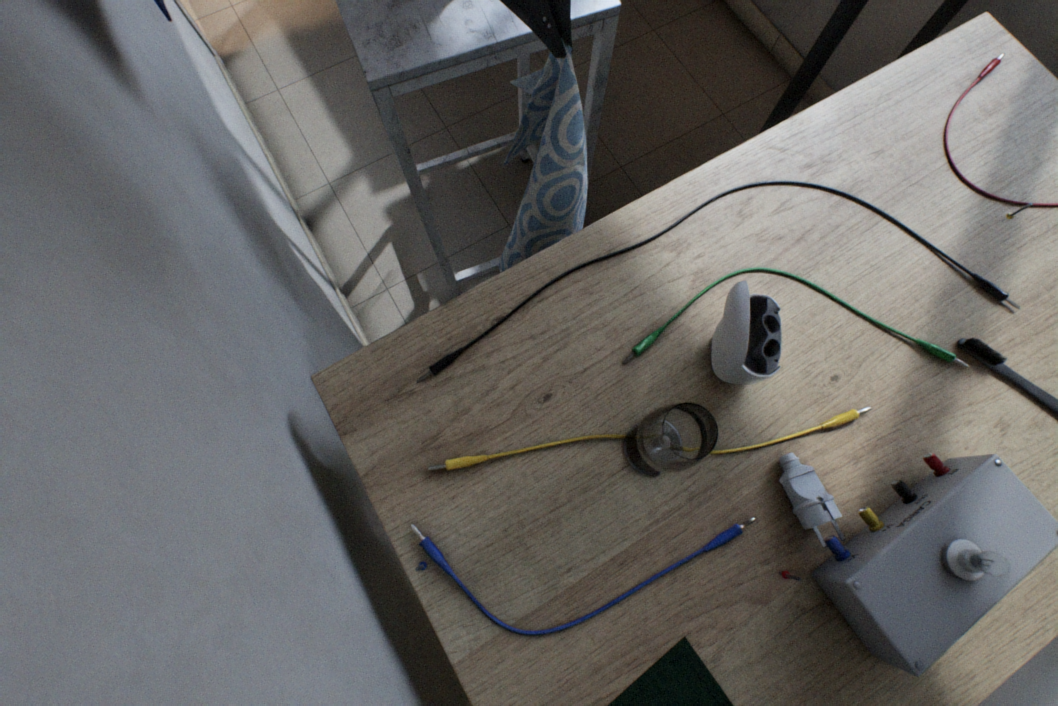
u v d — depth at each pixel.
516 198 1.557
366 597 0.495
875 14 1.395
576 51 1.725
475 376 0.529
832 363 0.544
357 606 0.465
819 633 0.469
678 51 1.737
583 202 0.671
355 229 1.512
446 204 1.544
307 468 0.530
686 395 0.530
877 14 1.391
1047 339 0.559
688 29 1.766
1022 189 0.613
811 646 0.466
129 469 0.285
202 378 0.421
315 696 0.334
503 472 0.503
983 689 0.460
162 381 0.363
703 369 0.538
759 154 0.617
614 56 1.723
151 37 0.915
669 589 0.476
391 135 0.781
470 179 1.571
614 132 1.635
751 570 0.483
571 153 0.546
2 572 0.191
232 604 0.305
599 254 0.573
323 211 1.526
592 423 0.519
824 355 0.546
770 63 1.734
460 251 1.501
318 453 0.586
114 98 0.575
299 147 1.587
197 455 0.354
